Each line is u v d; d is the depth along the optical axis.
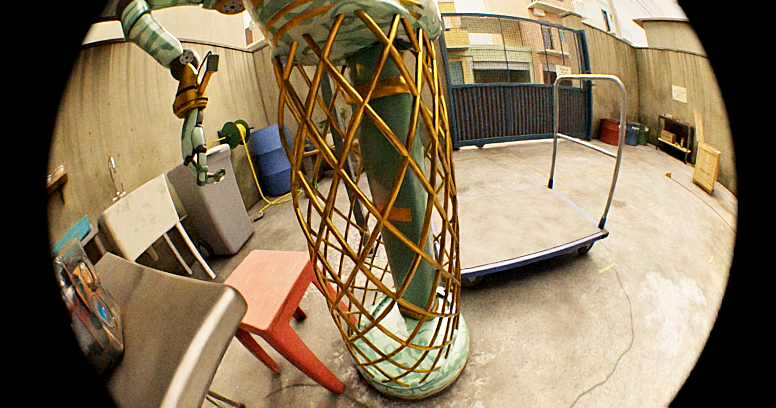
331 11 0.154
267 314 0.369
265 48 2.294
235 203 1.449
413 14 0.203
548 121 2.591
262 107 2.698
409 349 0.492
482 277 0.819
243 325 0.357
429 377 0.391
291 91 0.215
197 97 0.192
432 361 0.444
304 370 0.416
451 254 0.363
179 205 1.262
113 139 0.493
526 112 2.560
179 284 0.081
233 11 0.211
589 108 2.321
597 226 0.690
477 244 0.832
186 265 1.137
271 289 0.444
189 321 0.056
